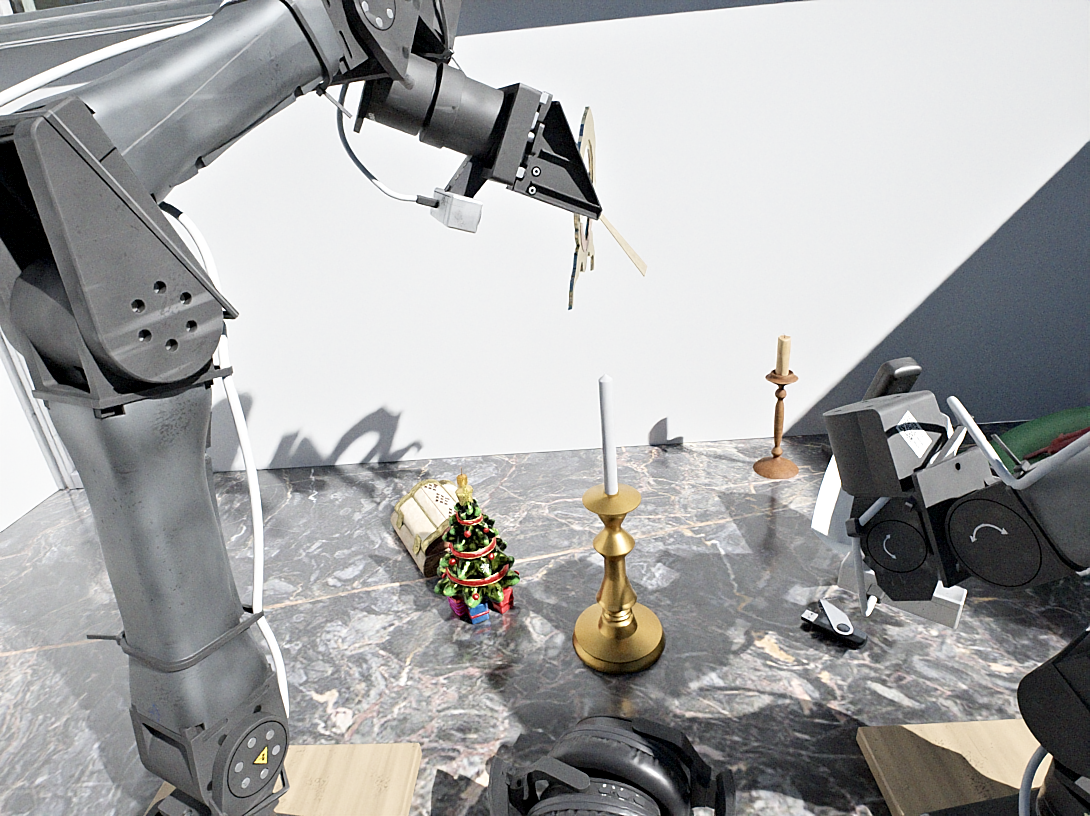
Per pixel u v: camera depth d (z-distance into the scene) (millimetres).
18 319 288
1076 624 559
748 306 864
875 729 469
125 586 326
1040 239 813
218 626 347
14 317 289
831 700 514
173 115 296
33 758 528
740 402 921
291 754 496
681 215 820
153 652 333
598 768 404
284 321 898
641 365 904
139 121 281
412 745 495
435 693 559
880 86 751
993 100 751
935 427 425
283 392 942
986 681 514
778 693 525
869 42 733
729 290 856
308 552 776
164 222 282
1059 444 649
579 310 876
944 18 720
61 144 241
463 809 458
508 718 528
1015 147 771
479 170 509
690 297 862
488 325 889
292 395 944
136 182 269
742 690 532
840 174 792
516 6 733
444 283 868
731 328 877
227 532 835
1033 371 885
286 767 486
